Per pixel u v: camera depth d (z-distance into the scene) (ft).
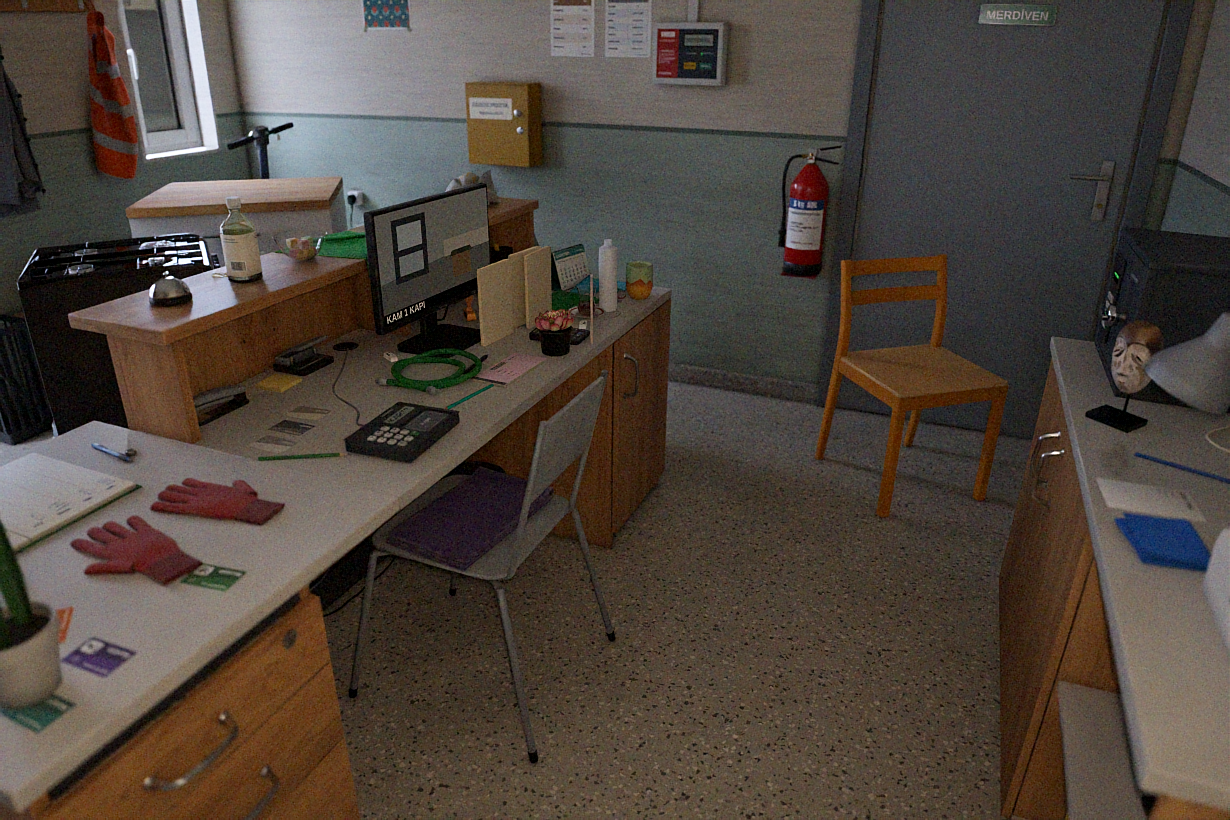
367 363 6.790
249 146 14.639
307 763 4.389
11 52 10.629
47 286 7.745
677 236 12.152
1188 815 2.733
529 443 8.600
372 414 5.860
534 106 12.027
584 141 12.158
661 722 6.462
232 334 6.232
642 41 11.278
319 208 10.593
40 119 11.166
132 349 5.272
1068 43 9.327
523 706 5.947
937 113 10.157
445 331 7.413
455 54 12.431
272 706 4.057
